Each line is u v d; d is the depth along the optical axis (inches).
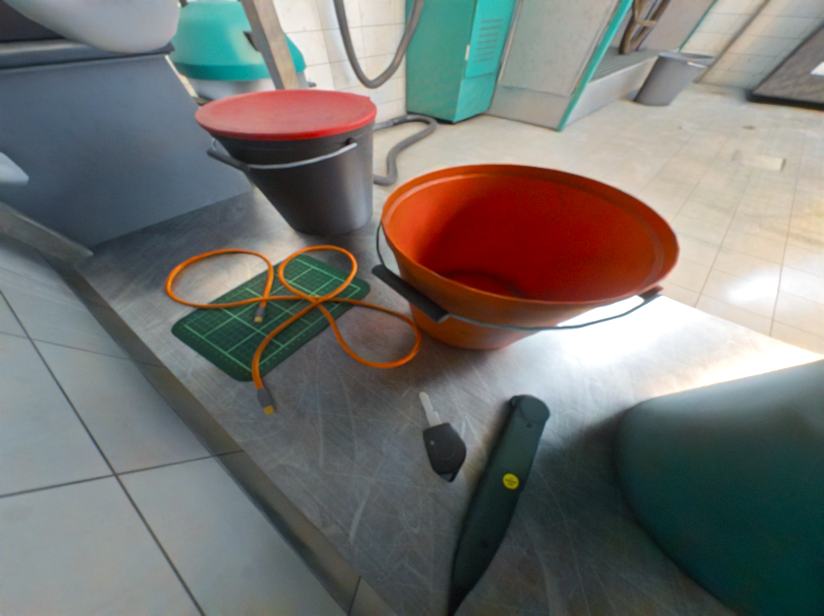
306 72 39.11
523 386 11.91
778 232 31.76
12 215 13.77
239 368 12.20
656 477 7.95
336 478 9.64
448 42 42.70
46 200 16.92
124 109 16.61
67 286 15.51
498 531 8.11
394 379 12.05
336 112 13.41
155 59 16.13
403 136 49.95
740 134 52.63
